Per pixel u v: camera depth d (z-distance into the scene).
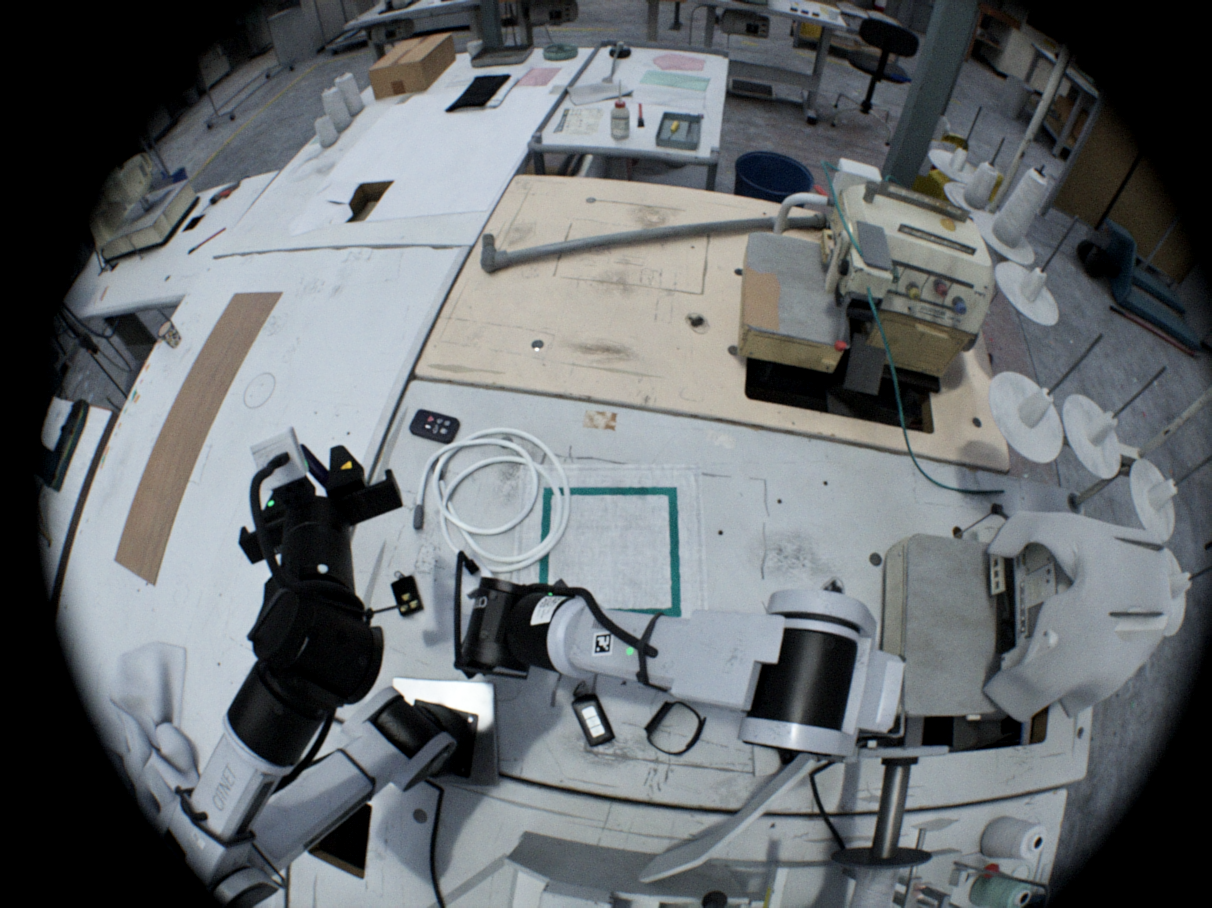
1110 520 1.599
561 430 0.814
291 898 0.465
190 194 1.173
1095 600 0.401
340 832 0.817
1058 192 2.303
